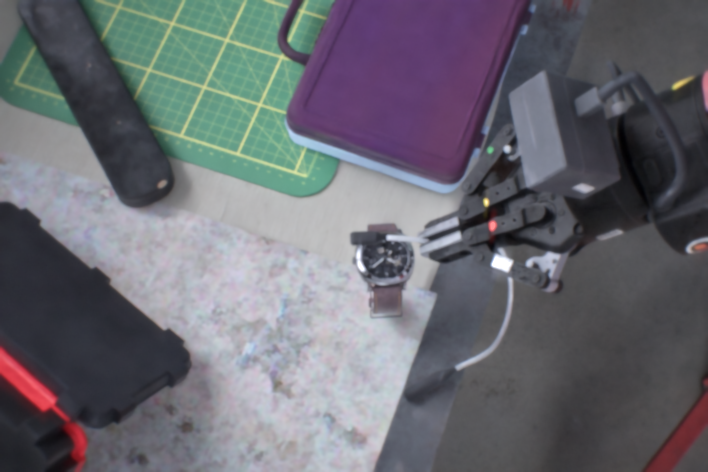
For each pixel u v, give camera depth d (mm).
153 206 909
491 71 897
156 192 892
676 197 665
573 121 646
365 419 847
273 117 937
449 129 877
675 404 1620
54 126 936
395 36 906
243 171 919
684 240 671
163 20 971
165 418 846
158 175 893
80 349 795
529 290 1682
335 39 903
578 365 1640
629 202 692
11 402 756
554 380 1632
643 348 1650
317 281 887
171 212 908
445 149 870
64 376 770
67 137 932
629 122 688
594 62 1826
